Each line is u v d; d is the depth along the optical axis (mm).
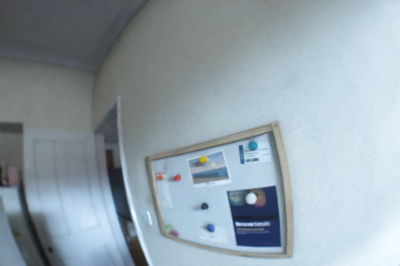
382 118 135
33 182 642
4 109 501
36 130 779
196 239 447
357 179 179
